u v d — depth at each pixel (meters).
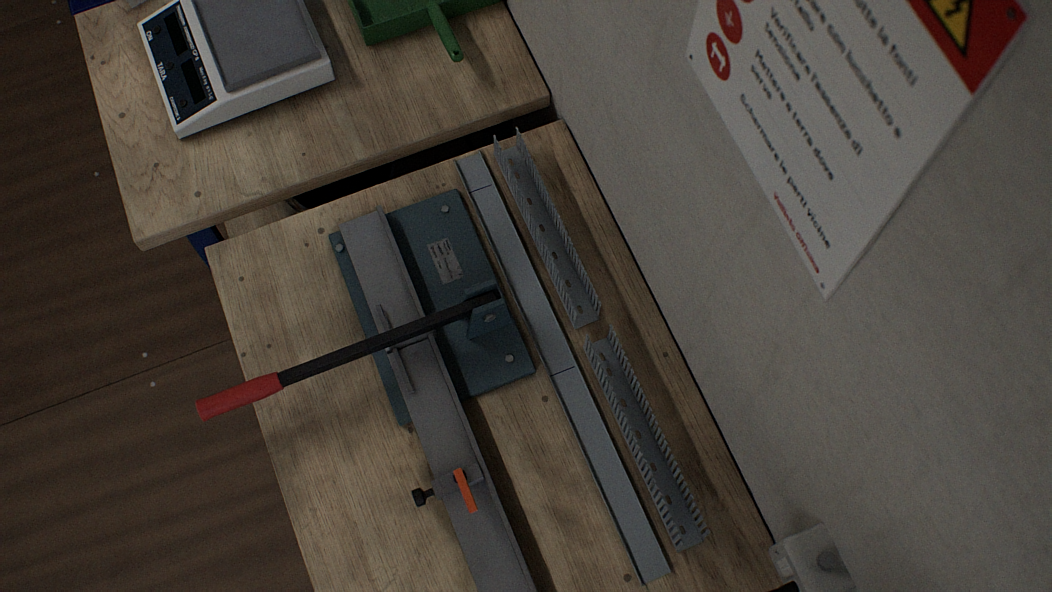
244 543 2.193
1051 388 0.630
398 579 1.303
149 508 2.221
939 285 0.719
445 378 1.365
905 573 0.957
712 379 1.343
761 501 1.328
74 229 2.493
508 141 1.563
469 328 1.391
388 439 1.376
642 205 1.360
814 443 1.070
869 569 1.044
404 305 1.422
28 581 2.153
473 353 1.414
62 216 2.507
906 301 0.774
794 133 0.846
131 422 2.299
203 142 1.560
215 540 2.195
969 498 0.785
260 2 1.590
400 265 1.431
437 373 1.383
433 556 1.315
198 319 2.400
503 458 1.367
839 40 0.722
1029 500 0.700
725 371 1.277
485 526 1.301
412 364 1.388
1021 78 0.554
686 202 1.185
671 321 1.431
